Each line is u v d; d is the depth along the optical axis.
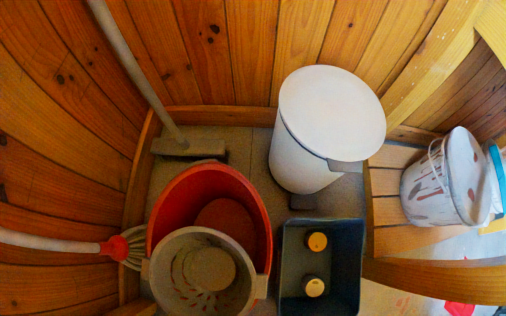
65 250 0.210
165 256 0.353
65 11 0.172
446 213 0.319
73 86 0.281
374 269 0.435
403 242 0.469
